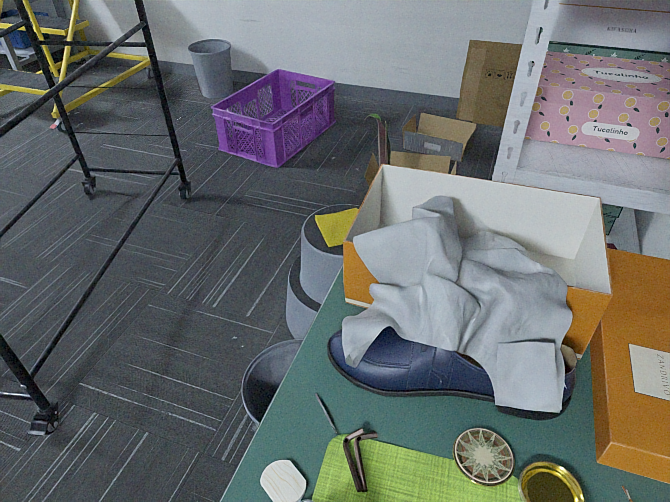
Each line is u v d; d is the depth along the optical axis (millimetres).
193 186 2442
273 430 582
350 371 620
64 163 2639
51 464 1380
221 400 1523
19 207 2336
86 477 1350
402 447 561
